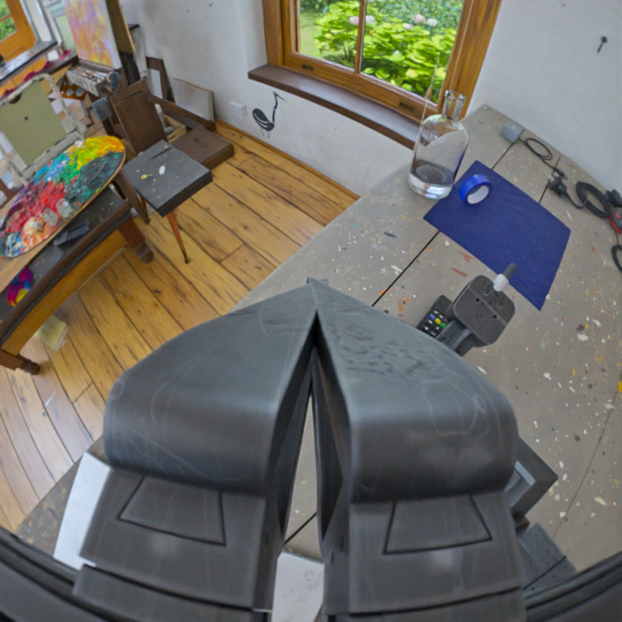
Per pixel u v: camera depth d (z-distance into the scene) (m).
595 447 0.332
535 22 0.439
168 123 1.853
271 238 1.425
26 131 0.937
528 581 0.077
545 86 0.559
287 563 0.287
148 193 1.084
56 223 0.796
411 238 0.486
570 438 0.343
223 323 0.053
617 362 0.387
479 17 0.604
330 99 1.167
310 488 0.338
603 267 0.471
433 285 0.450
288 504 0.059
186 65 1.595
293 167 1.632
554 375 0.386
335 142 1.343
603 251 0.488
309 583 0.276
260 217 1.480
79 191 0.829
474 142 0.611
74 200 0.829
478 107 0.699
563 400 0.368
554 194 0.551
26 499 0.883
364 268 0.462
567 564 0.076
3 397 1.078
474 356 0.403
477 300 0.242
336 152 1.390
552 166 0.598
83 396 1.109
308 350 0.059
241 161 1.666
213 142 1.622
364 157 1.292
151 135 1.521
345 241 0.483
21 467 0.944
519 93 0.634
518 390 0.380
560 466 0.327
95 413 1.082
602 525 0.275
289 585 0.274
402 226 0.496
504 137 0.631
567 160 0.618
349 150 1.322
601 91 0.443
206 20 1.169
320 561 0.296
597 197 0.556
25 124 0.908
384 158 1.216
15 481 0.910
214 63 1.425
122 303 1.294
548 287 0.448
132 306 1.287
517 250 0.479
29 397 1.090
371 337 0.051
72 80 1.222
